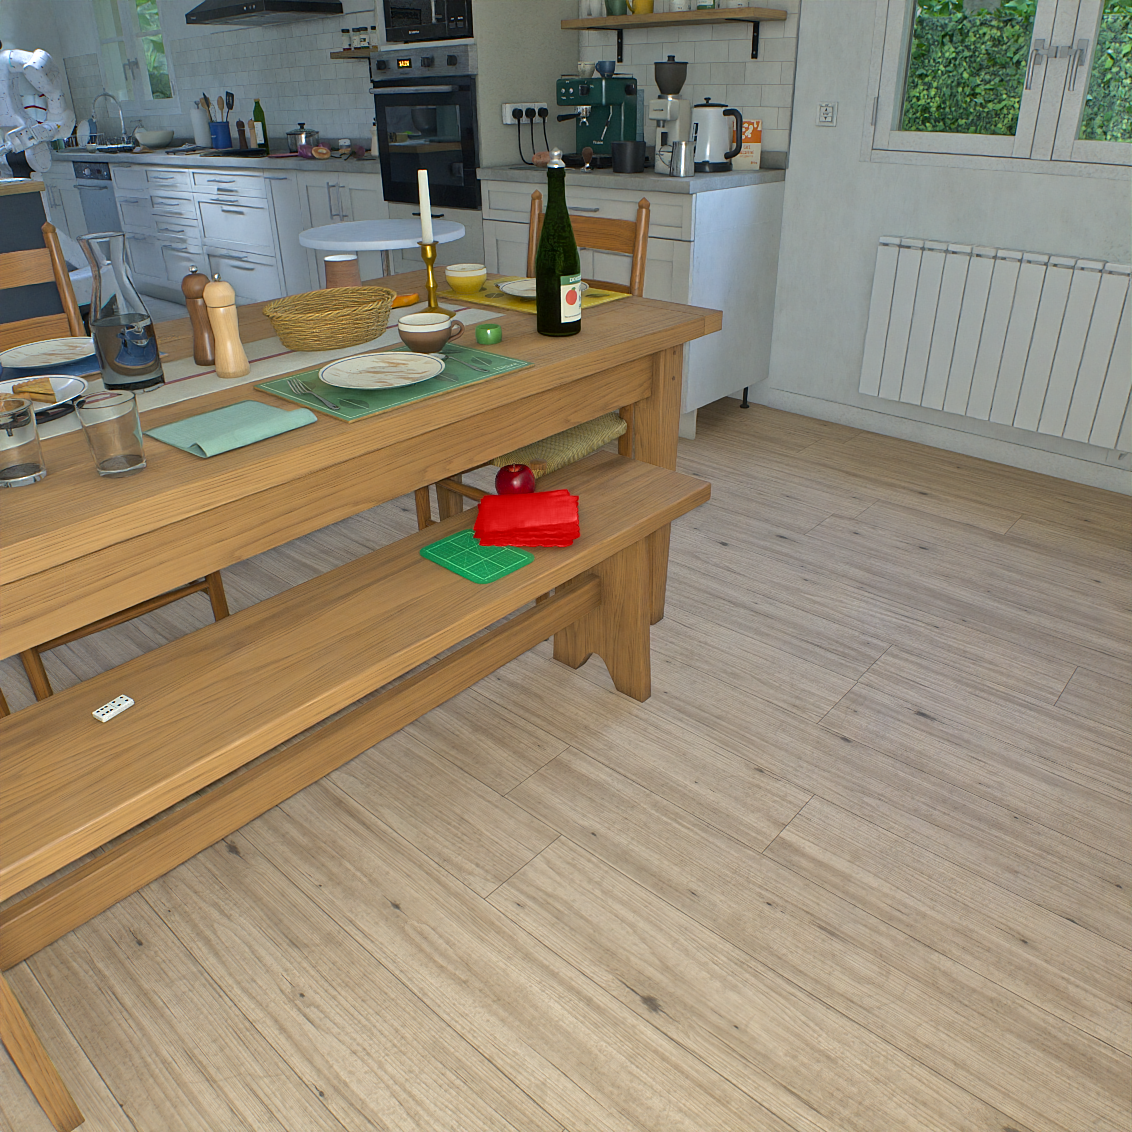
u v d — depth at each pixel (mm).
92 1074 1169
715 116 2996
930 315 2936
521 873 1488
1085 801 1604
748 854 1517
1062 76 2505
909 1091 1139
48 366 1517
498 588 1429
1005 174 2712
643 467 1868
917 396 3072
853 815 1592
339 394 1366
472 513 1680
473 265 2043
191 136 5787
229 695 1185
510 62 3327
